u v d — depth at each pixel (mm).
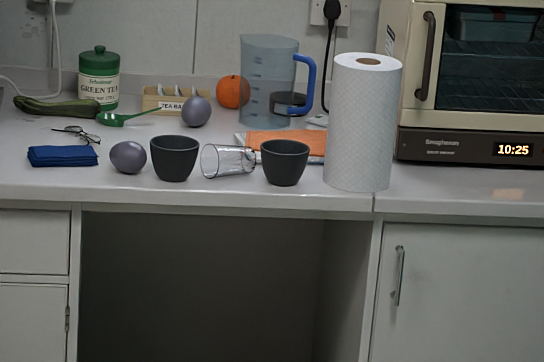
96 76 2980
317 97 3188
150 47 3124
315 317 3357
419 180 2755
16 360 2732
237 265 3299
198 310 3328
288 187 2664
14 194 2583
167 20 3107
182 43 3127
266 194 2628
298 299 3342
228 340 3361
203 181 2661
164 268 3285
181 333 3344
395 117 2656
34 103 2938
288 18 3130
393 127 2658
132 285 3291
